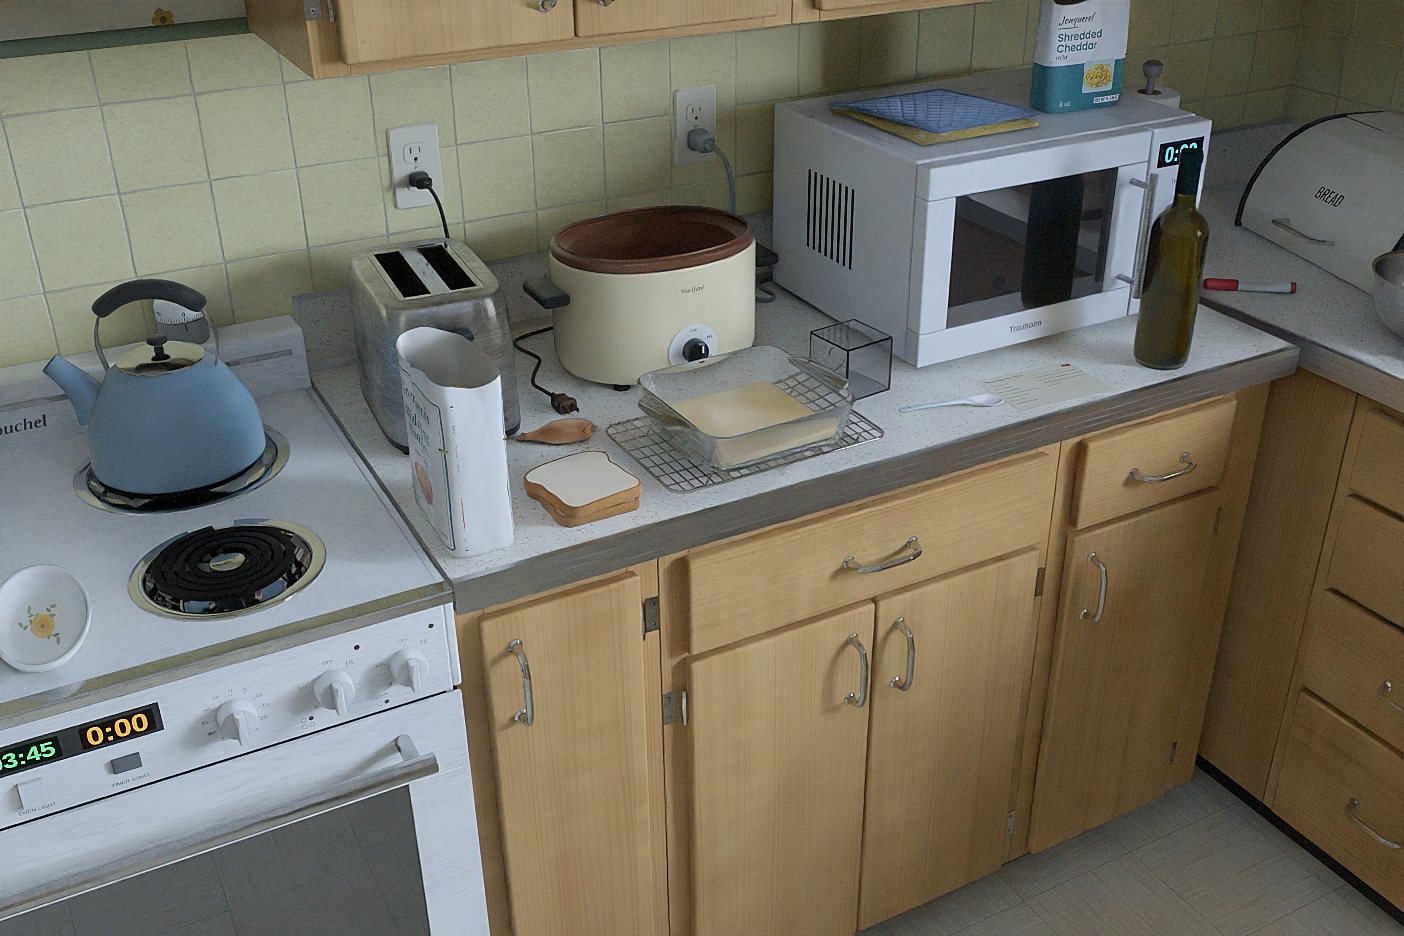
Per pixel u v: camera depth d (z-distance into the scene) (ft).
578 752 5.382
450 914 5.301
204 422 5.197
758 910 6.310
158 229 5.792
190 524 5.091
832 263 6.559
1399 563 6.373
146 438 5.125
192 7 5.508
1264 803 7.593
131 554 4.910
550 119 6.424
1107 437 6.131
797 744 5.970
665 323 5.902
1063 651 6.601
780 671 5.733
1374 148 7.339
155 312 5.771
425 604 4.651
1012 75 7.178
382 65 4.913
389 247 5.887
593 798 5.523
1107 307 6.560
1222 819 7.966
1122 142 6.168
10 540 5.002
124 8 5.393
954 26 7.288
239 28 5.612
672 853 5.974
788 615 5.621
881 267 6.202
